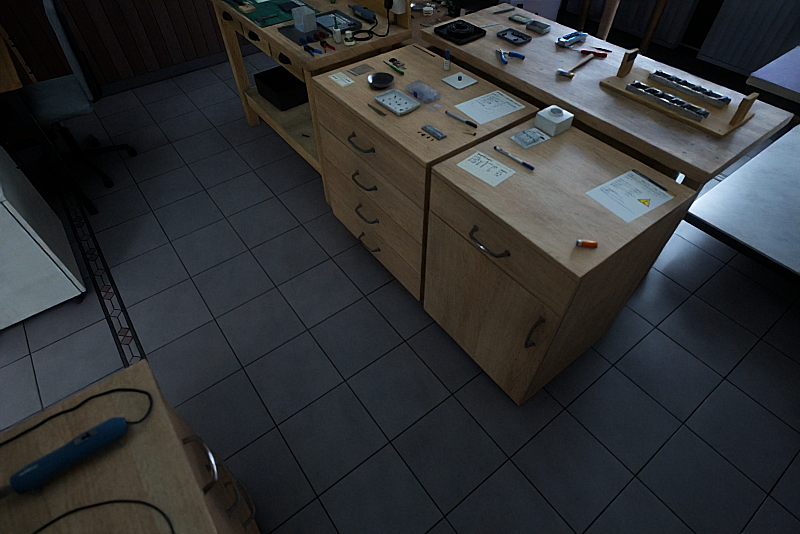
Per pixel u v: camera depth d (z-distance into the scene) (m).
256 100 2.708
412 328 1.912
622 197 1.246
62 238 2.083
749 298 2.002
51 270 1.822
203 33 3.429
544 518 1.428
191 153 2.786
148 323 1.941
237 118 3.057
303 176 2.621
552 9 2.842
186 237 2.292
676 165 1.298
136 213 2.418
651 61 1.695
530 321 1.305
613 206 1.222
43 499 0.792
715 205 2.069
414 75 1.743
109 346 1.865
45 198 2.508
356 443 1.591
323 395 1.715
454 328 1.746
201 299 2.025
